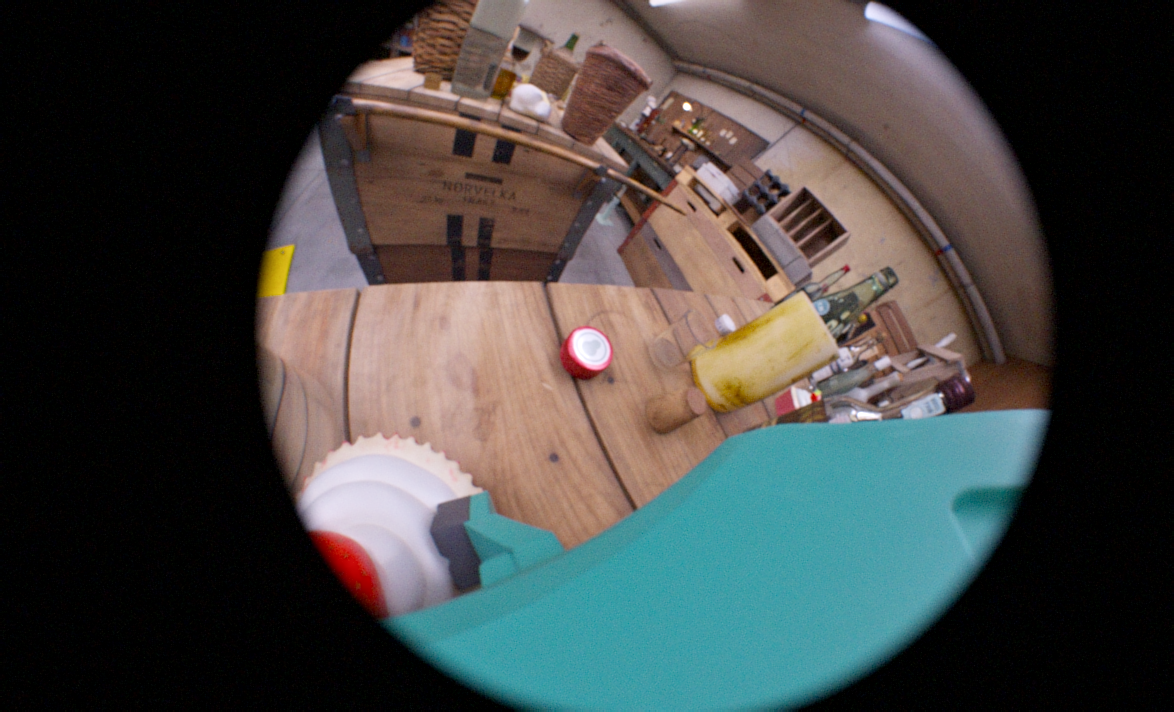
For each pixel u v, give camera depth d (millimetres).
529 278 792
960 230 481
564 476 92
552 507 79
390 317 63
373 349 52
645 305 218
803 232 1016
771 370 161
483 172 342
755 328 175
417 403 60
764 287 1068
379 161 151
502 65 366
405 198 254
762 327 169
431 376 70
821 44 385
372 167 147
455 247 468
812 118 993
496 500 65
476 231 471
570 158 395
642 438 137
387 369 55
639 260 1685
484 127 229
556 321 143
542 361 119
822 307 192
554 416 107
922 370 509
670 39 1226
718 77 1451
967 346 630
